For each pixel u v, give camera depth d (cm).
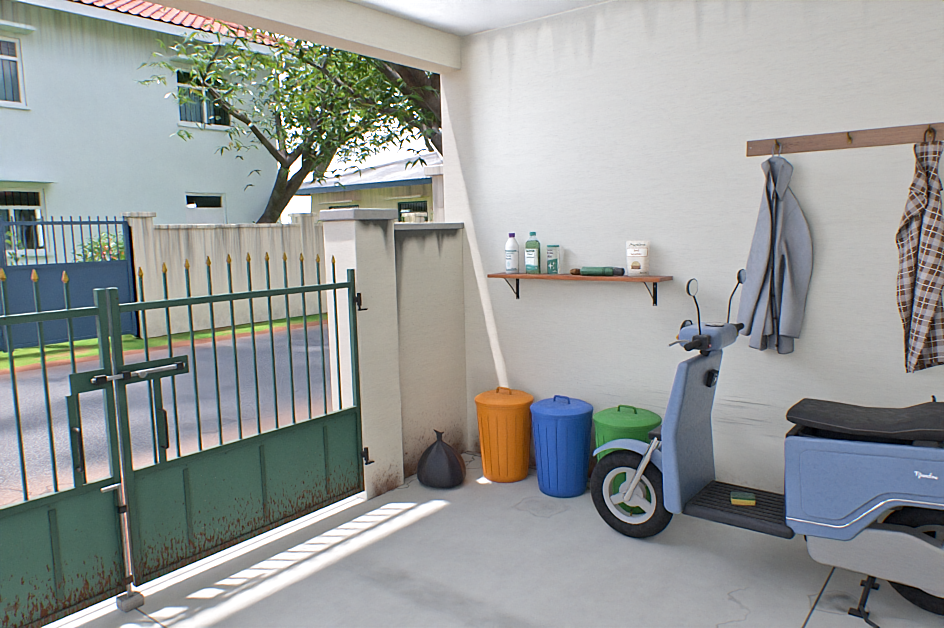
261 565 313.4
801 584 284.9
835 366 322.5
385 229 385.9
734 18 333.2
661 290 371.0
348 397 386.1
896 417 254.1
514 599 279.1
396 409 400.5
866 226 308.5
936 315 292.3
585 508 367.4
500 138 424.4
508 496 386.6
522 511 365.6
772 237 322.4
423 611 272.1
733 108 338.0
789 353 334.4
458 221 451.9
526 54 406.6
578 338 405.8
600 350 397.7
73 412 261.5
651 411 369.5
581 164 392.3
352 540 336.4
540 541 330.1
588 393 405.7
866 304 311.8
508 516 359.7
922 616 259.8
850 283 314.9
